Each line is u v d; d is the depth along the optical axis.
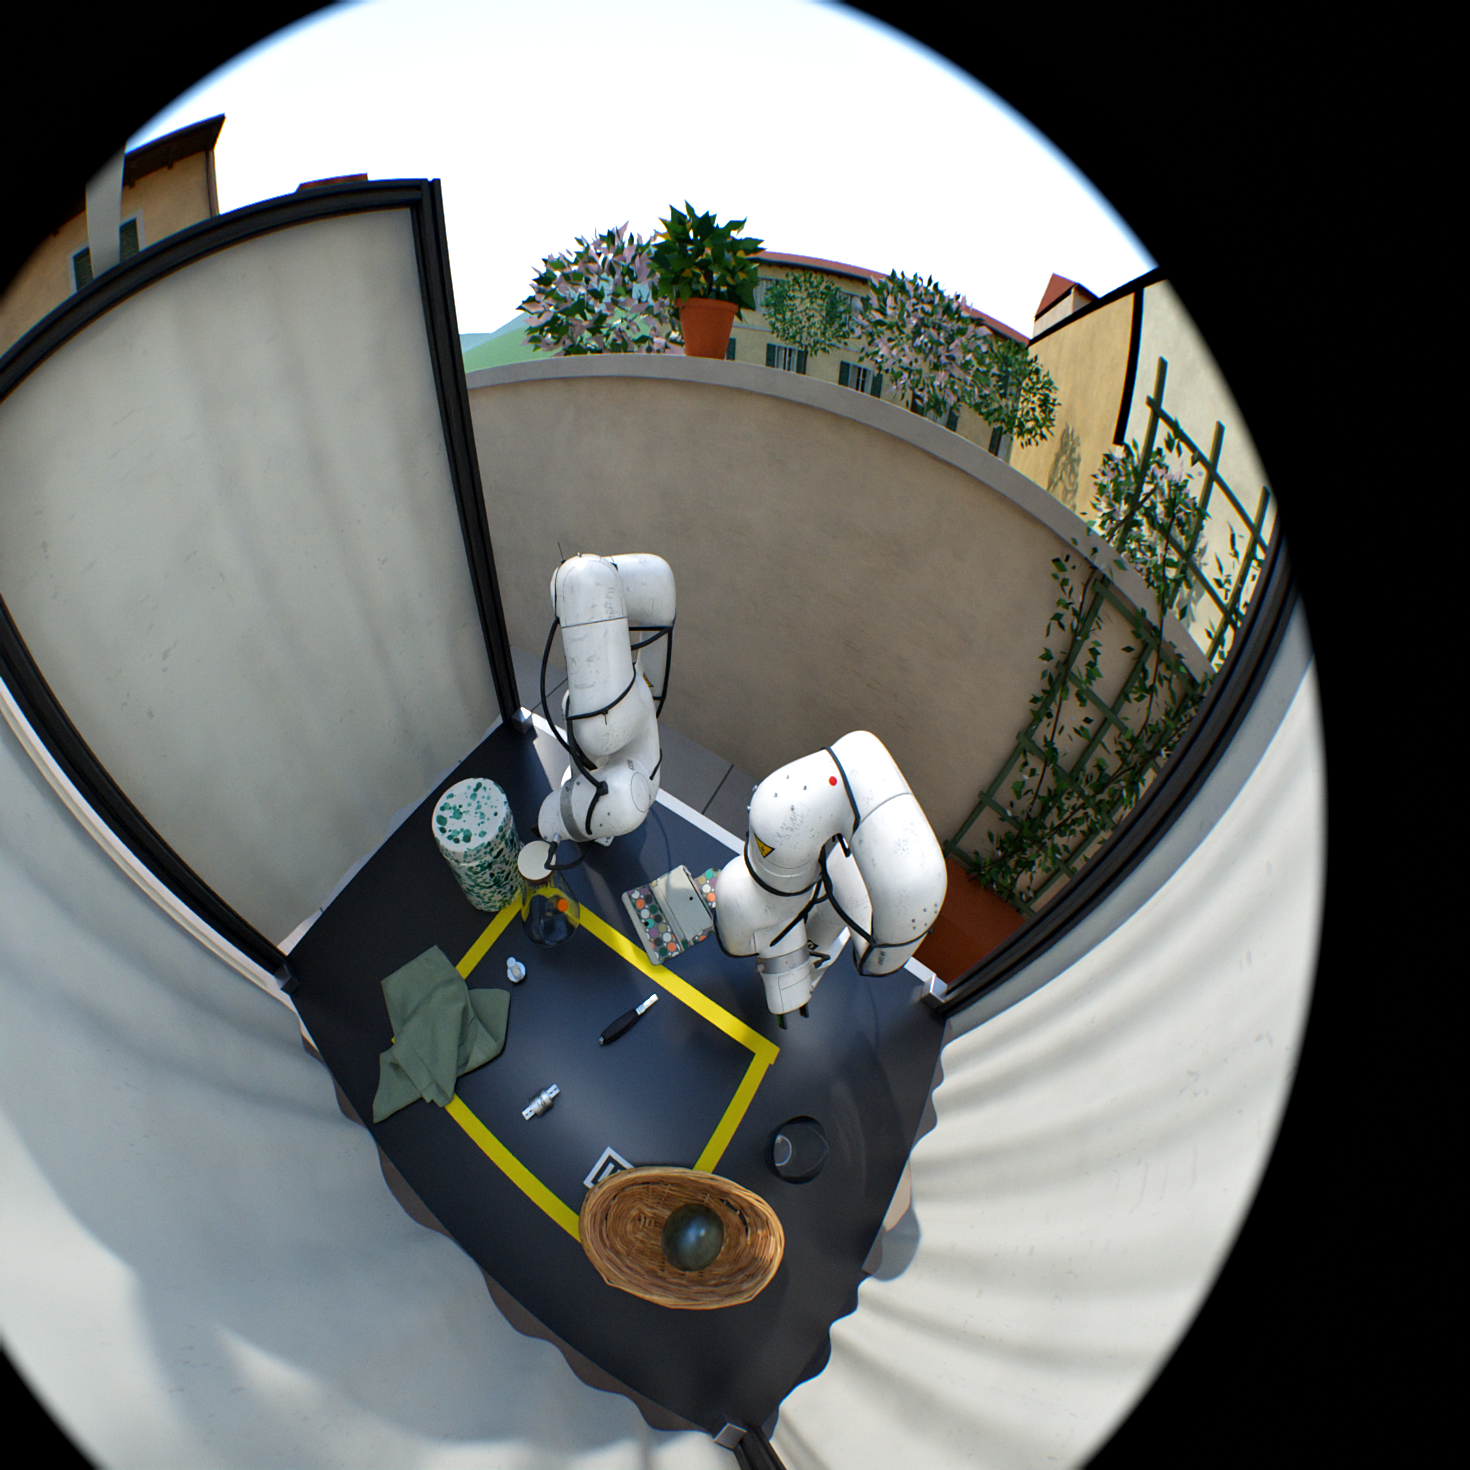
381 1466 0.090
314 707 0.638
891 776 0.320
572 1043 0.659
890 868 0.297
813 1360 0.647
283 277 0.226
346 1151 0.475
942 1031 0.581
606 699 0.461
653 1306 0.424
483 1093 0.618
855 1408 0.198
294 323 0.289
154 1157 0.164
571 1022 0.678
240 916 0.620
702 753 1.939
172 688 0.404
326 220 0.200
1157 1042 0.110
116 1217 0.091
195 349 0.199
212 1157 0.234
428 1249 0.417
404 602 0.704
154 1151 0.168
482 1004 0.695
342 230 0.228
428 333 0.435
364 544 0.591
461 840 0.660
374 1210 0.439
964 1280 0.217
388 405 0.476
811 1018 0.642
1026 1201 0.207
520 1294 0.442
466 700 0.945
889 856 0.299
